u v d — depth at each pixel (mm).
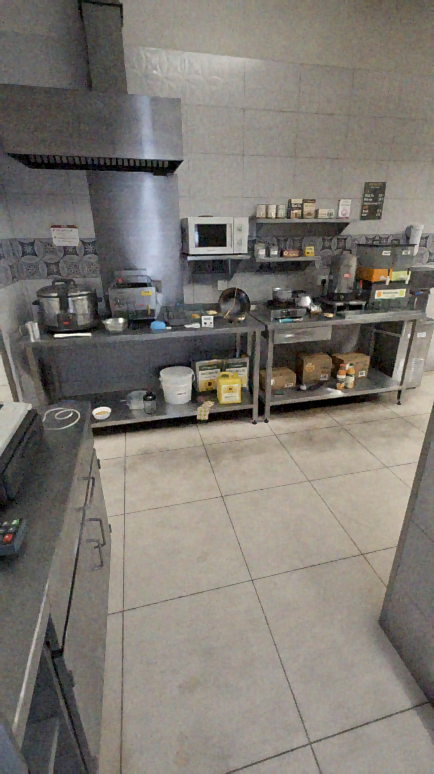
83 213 2738
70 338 2411
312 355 3393
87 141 2121
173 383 2893
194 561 1803
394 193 3270
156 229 2896
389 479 2382
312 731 1197
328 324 2829
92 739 975
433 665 1229
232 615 1550
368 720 1223
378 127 3019
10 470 905
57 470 1045
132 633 1486
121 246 2881
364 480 2373
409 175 3240
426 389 3711
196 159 2782
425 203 3380
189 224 2600
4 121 1998
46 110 2023
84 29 2350
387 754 1146
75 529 1015
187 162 2775
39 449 1147
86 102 2052
